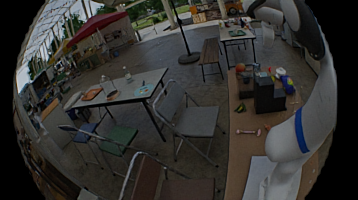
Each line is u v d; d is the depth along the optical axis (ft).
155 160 2.979
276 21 1.262
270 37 1.663
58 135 7.594
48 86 21.586
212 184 2.787
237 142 2.504
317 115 0.470
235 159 2.247
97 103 5.710
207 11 26.333
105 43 31.031
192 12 32.270
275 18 1.229
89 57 23.279
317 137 0.497
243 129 2.680
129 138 4.776
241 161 2.171
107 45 32.112
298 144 0.702
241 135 2.590
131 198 2.065
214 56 8.171
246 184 1.770
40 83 21.787
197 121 4.499
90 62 23.070
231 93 3.655
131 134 4.910
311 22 0.248
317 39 0.276
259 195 1.490
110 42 31.467
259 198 1.449
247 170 1.992
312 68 6.185
